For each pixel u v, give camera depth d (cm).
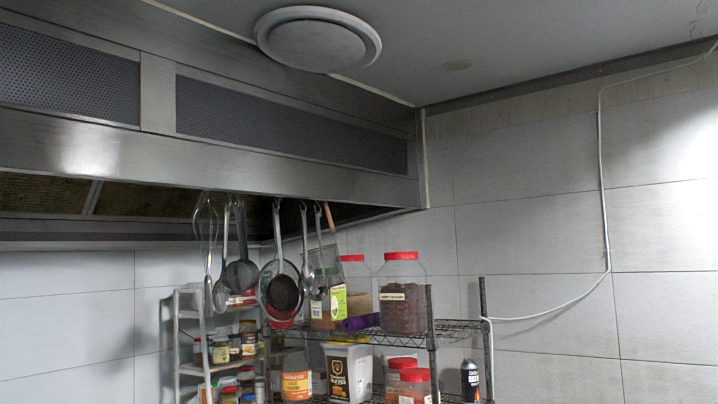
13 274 198.2
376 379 242.4
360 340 208.7
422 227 232.4
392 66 182.7
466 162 221.3
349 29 143.4
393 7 139.4
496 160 213.1
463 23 151.1
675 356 171.0
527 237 203.3
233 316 278.2
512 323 204.8
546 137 201.2
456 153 224.4
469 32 157.4
